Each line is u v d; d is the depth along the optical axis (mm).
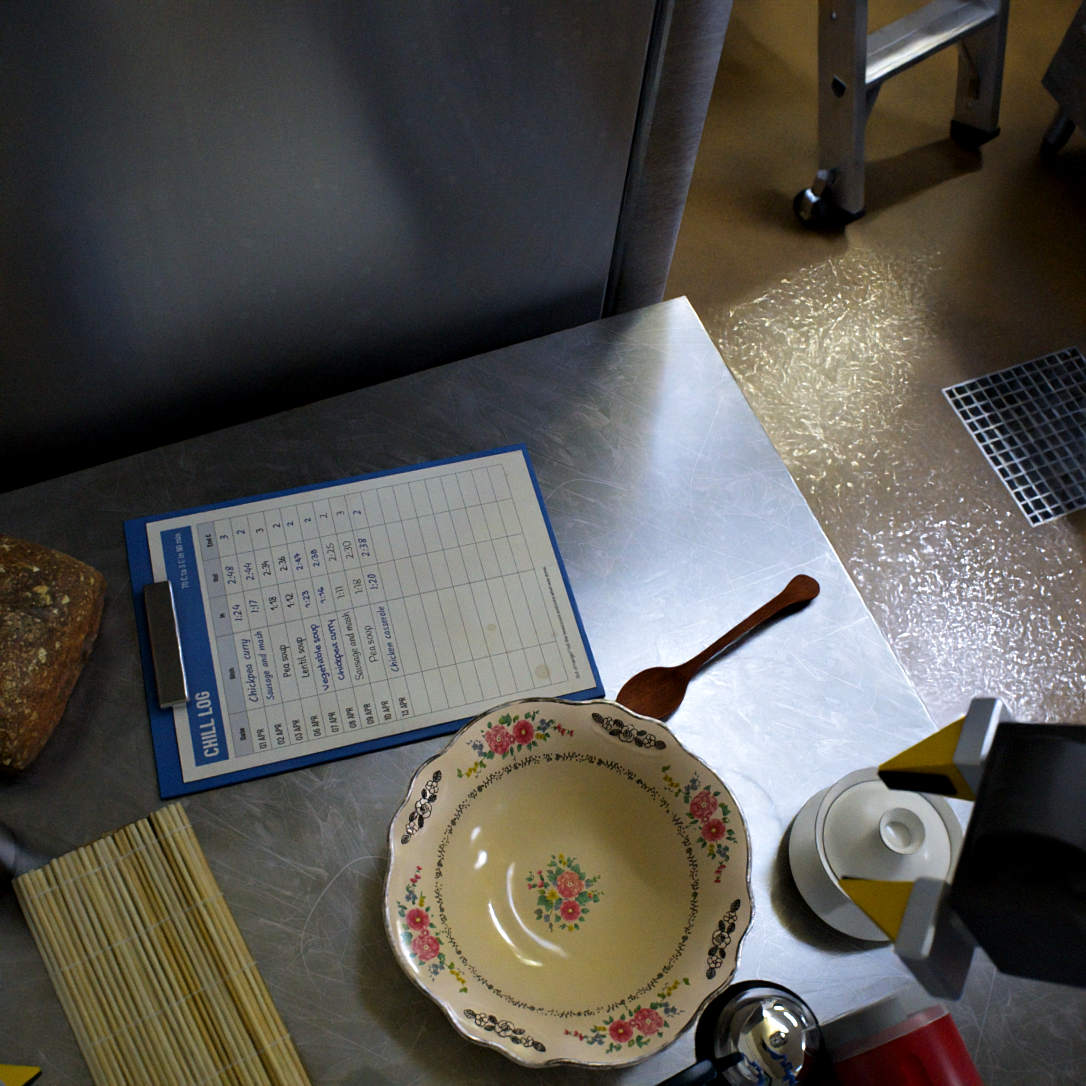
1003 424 2144
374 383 1048
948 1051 710
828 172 2231
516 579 921
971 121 2420
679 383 1027
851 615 932
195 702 857
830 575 948
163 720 850
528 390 1013
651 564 942
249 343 939
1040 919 356
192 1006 757
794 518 971
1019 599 1970
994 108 2371
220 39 702
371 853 819
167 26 681
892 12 2666
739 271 2267
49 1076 737
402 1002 774
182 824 811
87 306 839
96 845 799
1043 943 368
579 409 1007
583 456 985
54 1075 738
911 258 2314
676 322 1059
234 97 740
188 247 830
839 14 2036
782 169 2404
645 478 979
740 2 2644
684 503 970
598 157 917
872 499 2044
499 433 990
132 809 822
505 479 963
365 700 866
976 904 369
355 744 851
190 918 781
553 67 822
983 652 1919
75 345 866
